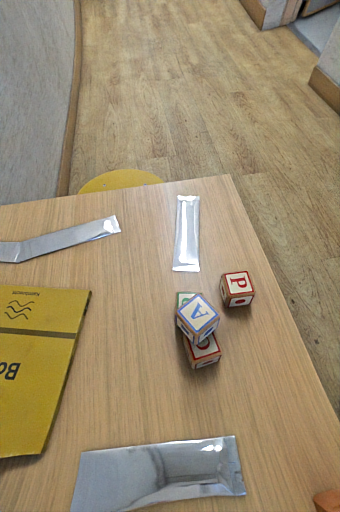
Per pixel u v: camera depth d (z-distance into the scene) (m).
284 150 1.291
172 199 0.446
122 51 2.089
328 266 0.911
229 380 0.284
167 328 0.319
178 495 0.232
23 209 0.443
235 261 0.370
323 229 1.004
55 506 0.239
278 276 0.896
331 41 1.502
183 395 0.278
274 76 1.753
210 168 1.233
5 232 0.415
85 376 0.291
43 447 0.251
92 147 1.359
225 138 1.364
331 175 1.177
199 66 1.887
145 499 0.232
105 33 2.294
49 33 1.367
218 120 1.465
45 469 0.249
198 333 0.247
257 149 1.302
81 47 2.112
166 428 0.261
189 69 1.863
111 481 0.238
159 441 0.255
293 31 2.110
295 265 0.918
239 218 0.416
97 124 1.485
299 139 1.340
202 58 1.965
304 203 1.085
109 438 0.258
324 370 0.723
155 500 0.232
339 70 1.446
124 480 0.238
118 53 2.070
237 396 0.275
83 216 0.429
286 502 0.234
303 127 1.401
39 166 0.919
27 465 0.252
